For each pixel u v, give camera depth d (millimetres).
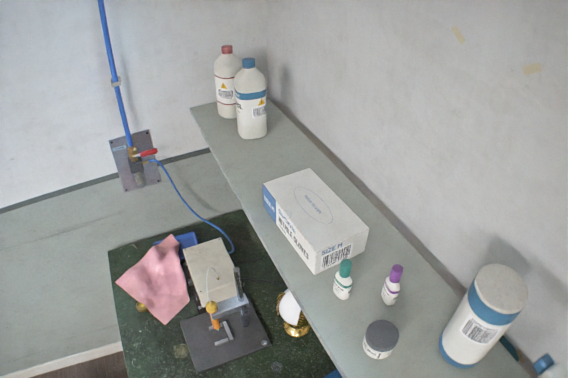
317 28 906
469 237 621
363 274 672
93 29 939
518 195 498
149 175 1317
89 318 1578
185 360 1036
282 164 947
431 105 627
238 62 1050
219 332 1109
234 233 1474
